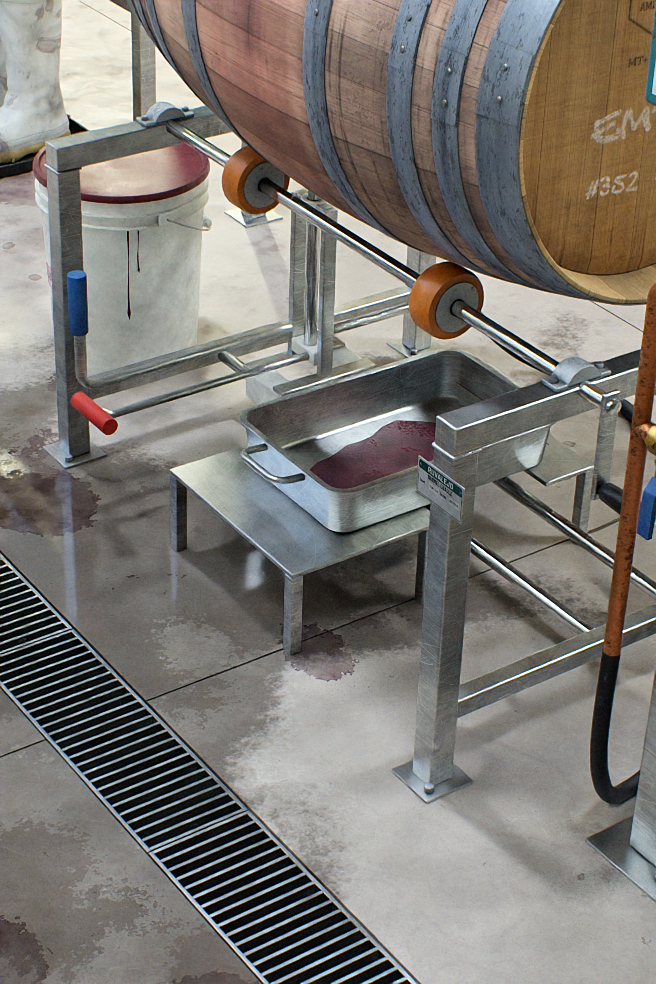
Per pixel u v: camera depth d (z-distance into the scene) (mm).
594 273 2601
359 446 3192
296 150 2671
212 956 2448
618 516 3313
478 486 3103
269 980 2436
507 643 3008
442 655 2604
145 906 2517
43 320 3837
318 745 2794
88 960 2436
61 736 2811
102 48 5098
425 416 3279
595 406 2553
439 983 2421
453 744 2704
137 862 2584
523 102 2306
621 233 2588
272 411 3140
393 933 2490
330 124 2550
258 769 2747
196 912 2511
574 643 2793
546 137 2433
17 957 2436
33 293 3932
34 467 3388
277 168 3030
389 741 2806
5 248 4099
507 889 2562
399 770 2746
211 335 3806
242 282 3999
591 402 2509
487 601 3098
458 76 2349
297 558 2926
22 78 4386
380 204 2600
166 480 3366
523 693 2906
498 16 2308
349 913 2526
